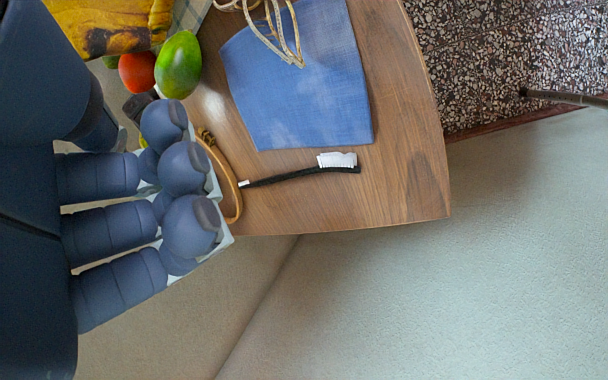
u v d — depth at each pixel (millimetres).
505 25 301
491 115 497
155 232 51
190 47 139
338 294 424
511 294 178
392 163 138
